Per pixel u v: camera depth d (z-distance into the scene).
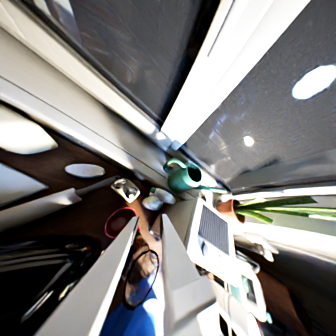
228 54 0.167
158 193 0.248
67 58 0.265
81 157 0.367
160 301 0.334
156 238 0.392
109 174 0.392
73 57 0.260
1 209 0.260
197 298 0.059
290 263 0.670
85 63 0.275
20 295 0.162
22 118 0.257
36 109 0.252
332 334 0.911
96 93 0.305
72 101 0.303
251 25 0.148
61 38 0.266
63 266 0.186
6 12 0.253
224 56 0.170
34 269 0.176
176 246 0.093
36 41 0.267
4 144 0.259
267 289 0.530
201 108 0.254
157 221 0.385
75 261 0.195
